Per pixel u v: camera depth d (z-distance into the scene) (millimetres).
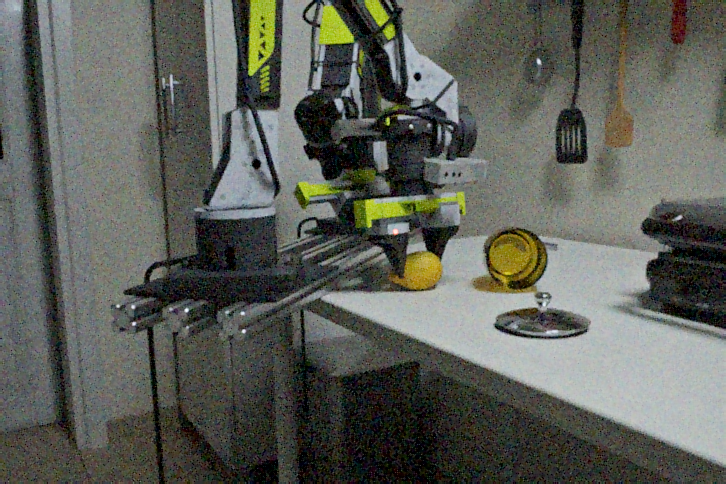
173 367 2274
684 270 735
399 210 854
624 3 1124
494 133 1492
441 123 874
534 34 1360
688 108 1086
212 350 1860
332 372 1611
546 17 1328
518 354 614
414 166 848
